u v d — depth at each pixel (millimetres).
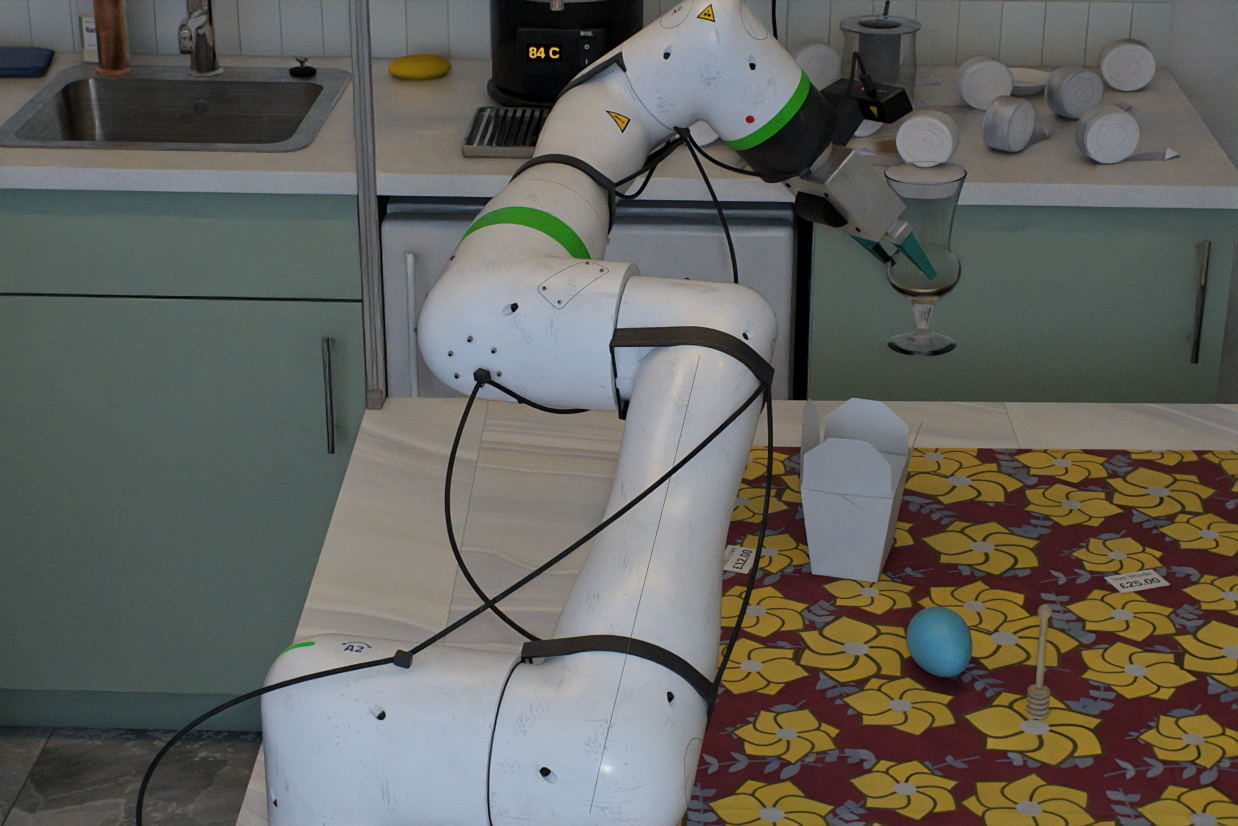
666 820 1535
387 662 1562
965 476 2499
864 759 1959
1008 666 2109
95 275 3025
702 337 1775
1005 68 3195
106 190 2977
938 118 2925
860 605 2219
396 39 3478
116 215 2990
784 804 1893
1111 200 2899
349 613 2204
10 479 3151
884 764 1951
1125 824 1868
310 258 3001
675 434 1715
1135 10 3409
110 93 3359
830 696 2057
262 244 2997
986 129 3003
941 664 2056
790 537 2358
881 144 3056
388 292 3021
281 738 1563
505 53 3194
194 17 3274
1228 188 2886
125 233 3000
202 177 2943
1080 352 3004
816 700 2051
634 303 1811
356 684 1558
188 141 3377
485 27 3464
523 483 2482
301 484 3133
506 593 1589
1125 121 2954
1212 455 2554
